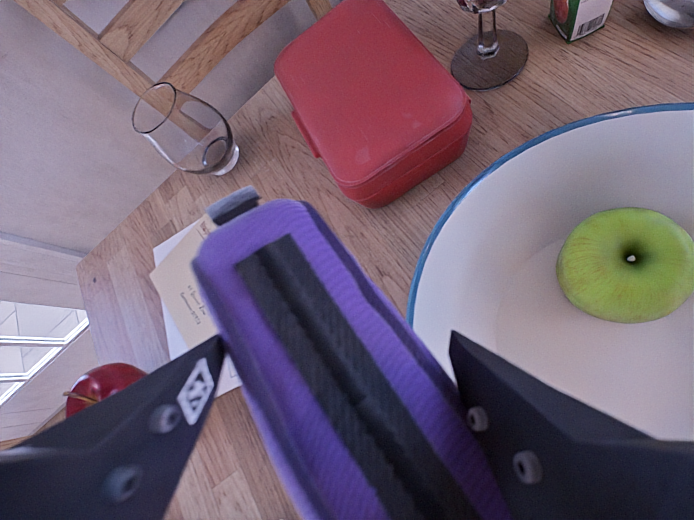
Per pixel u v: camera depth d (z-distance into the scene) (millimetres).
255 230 114
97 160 842
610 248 219
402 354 109
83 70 699
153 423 81
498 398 92
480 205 262
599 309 227
